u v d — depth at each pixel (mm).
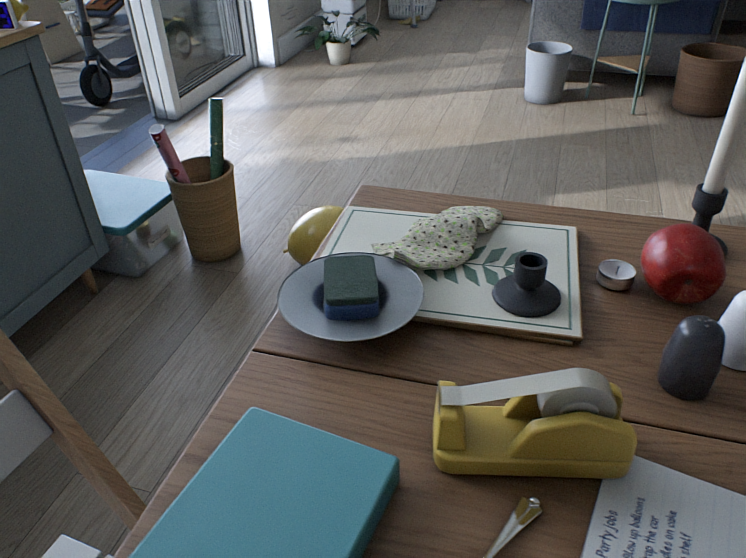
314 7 4268
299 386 562
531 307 616
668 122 2941
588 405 445
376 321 593
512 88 3388
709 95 2908
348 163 2679
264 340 614
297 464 462
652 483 466
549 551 427
